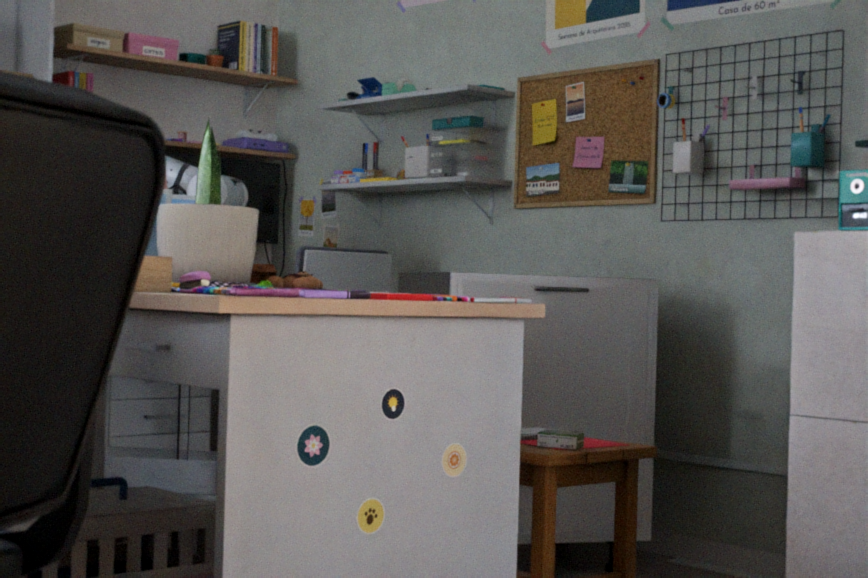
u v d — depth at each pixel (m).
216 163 2.828
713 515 3.984
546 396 3.683
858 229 2.158
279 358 2.100
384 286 4.871
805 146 3.676
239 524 2.057
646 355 3.769
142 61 5.054
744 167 3.934
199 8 5.434
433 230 4.931
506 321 2.422
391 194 5.112
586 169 4.377
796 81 3.755
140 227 1.310
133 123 1.239
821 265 2.165
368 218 5.210
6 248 1.117
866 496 2.096
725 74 3.992
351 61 5.313
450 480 2.340
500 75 4.693
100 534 2.756
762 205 3.885
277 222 5.488
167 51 5.135
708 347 4.013
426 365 2.299
